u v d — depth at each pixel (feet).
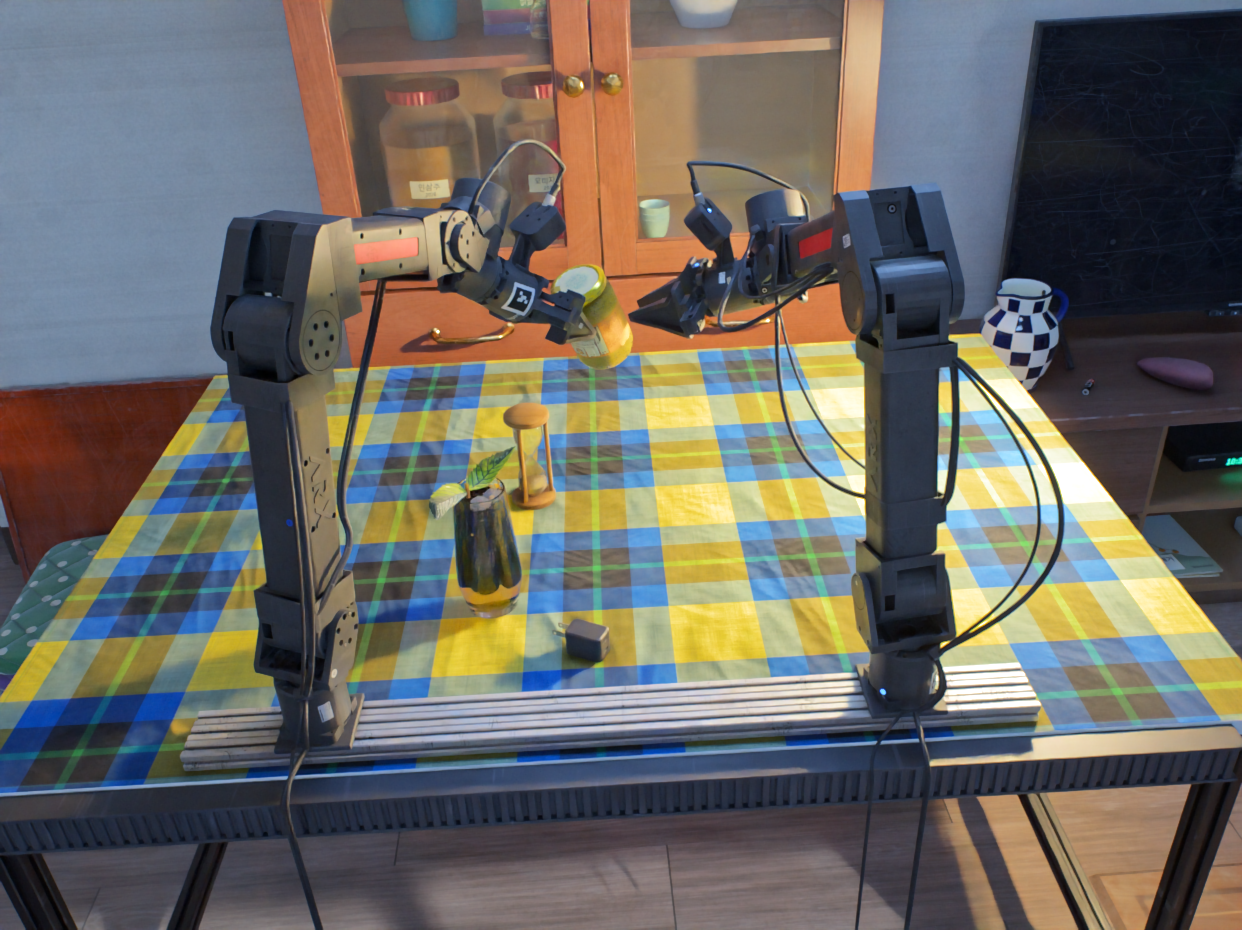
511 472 4.668
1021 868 5.533
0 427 7.457
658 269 5.936
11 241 7.029
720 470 4.608
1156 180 6.477
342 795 3.138
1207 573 7.140
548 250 5.843
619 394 5.268
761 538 4.158
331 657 3.060
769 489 4.460
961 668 3.381
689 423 4.982
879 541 3.065
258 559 4.179
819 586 3.882
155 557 4.221
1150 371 6.575
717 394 5.224
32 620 6.635
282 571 3.010
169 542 4.308
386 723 3.294
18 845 3.165
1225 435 7.219
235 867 5.748
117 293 7.251
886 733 3.111
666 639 3.665
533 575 4.013
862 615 3.147
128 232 7.044
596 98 5.447
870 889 5.463
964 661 3.507
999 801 5.914
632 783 3.131
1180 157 6.412
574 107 5.463
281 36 6.489
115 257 7.124
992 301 7.661
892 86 6.852
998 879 5.482
